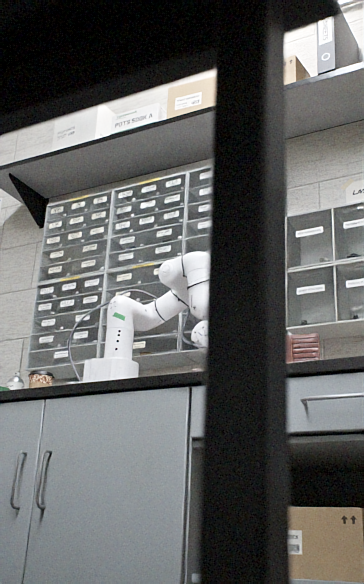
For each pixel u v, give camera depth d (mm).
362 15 2556
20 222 3024
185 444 1706
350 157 2370
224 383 410
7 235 3033
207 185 2426
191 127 2473
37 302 2606
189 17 548
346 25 2402
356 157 2359
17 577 1796
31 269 2892
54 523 1800
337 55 2239
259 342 409
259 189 447
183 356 2274
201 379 1735
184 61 539
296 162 2465
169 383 1774
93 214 2629
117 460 1778
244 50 495
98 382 1879
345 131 2416
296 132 2476
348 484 1975
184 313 2279
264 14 500
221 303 431
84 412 1879
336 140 2420
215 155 474
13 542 1839
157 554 1639
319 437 1583
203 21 539
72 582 1717
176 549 1622
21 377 2710
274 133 477
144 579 1633
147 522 1679
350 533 1555
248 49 494
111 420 1829
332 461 1822
